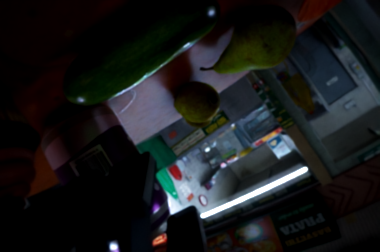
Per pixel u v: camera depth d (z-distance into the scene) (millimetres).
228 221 3351
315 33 5127
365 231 2439
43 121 144
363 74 4703
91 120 146
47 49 91
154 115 337
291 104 2553
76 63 97
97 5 88
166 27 99
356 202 2366
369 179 2249
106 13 95
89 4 85
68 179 137
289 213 2677
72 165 135
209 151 6611
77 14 85
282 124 2571
